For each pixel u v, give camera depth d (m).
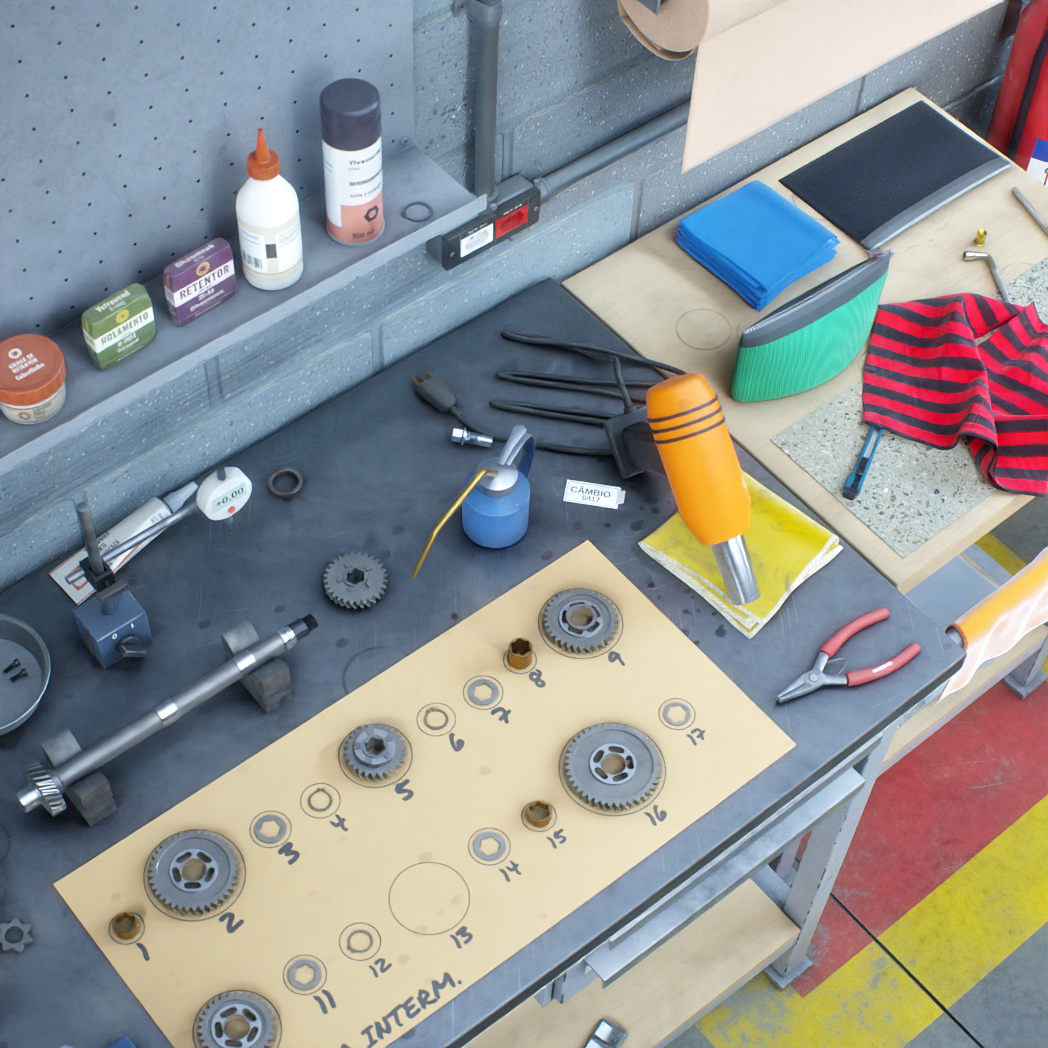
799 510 2.097
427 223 1.870
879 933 2.760
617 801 1.860
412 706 1.930
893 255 2.369
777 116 2.058
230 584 2.015
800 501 2.105
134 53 1.598
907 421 2.198
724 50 1.900
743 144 2.411
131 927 1.773
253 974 1.749
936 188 2.425
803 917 2.537
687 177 2.376
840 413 2.207
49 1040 1.703
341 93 1.726
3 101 1.537
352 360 2.166
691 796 1.877
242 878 1.809
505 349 2.226
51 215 1.665
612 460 2.131
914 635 2.002
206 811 1.851
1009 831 2.867
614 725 1.912
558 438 2.148
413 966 1.760
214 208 1.804
